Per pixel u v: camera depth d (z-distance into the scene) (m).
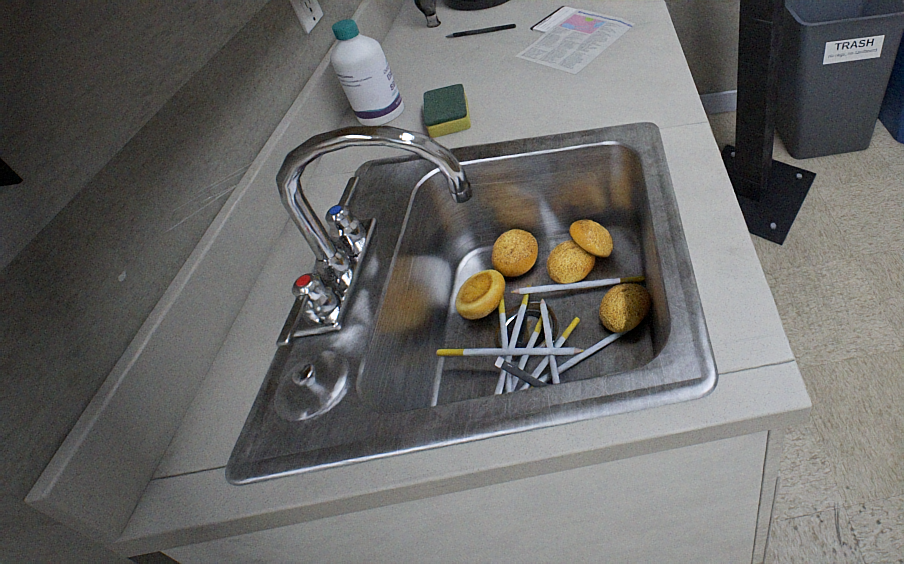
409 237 0.725
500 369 0.730
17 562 0.451
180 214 0.580
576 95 0.943
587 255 0.841
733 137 2.215
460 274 0.858
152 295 0.534
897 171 2.009
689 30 2.112
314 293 0.581
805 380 1.414
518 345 0.756
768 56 1.568
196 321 0.562
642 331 0.763
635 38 1.093
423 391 0.684
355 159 0.836
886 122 2.190
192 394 0.545
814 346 1.486
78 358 0.456
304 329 0.587
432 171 0.801
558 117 0.894
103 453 0.450
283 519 0.476
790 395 0.519
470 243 0.883
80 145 0.482
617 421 0.508
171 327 0.531
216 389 0.554
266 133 0.742
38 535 0.433
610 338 0.749
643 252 0.846
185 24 0.623
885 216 1.840
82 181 0.479
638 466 0.537
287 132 0.762
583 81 0.977
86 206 0.480
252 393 0.549
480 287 0.794
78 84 0.487
